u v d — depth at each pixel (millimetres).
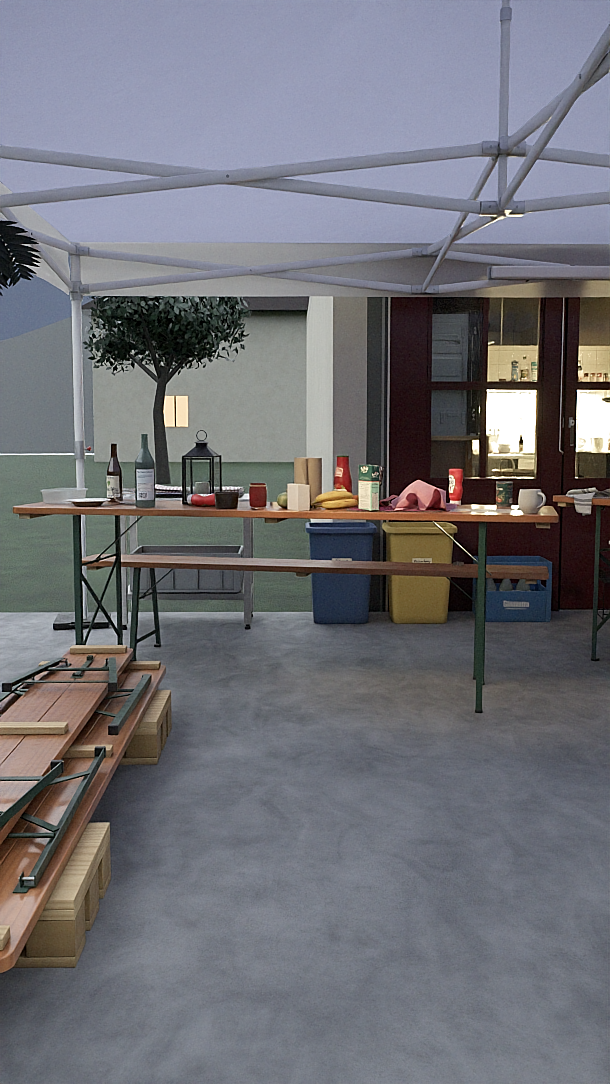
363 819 2790
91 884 2175
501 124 3432
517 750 3396
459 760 3292
